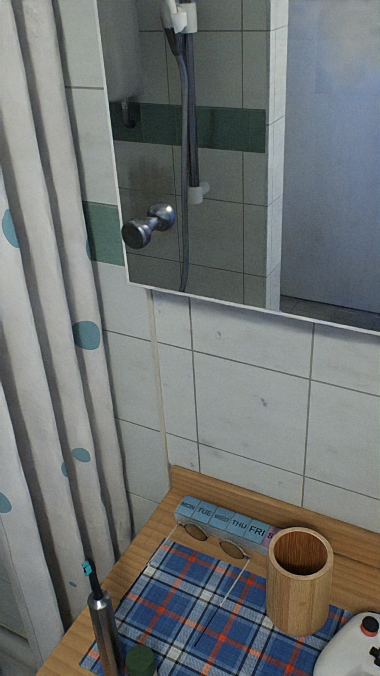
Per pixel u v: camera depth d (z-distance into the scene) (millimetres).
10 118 583
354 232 452
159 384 828
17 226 647
